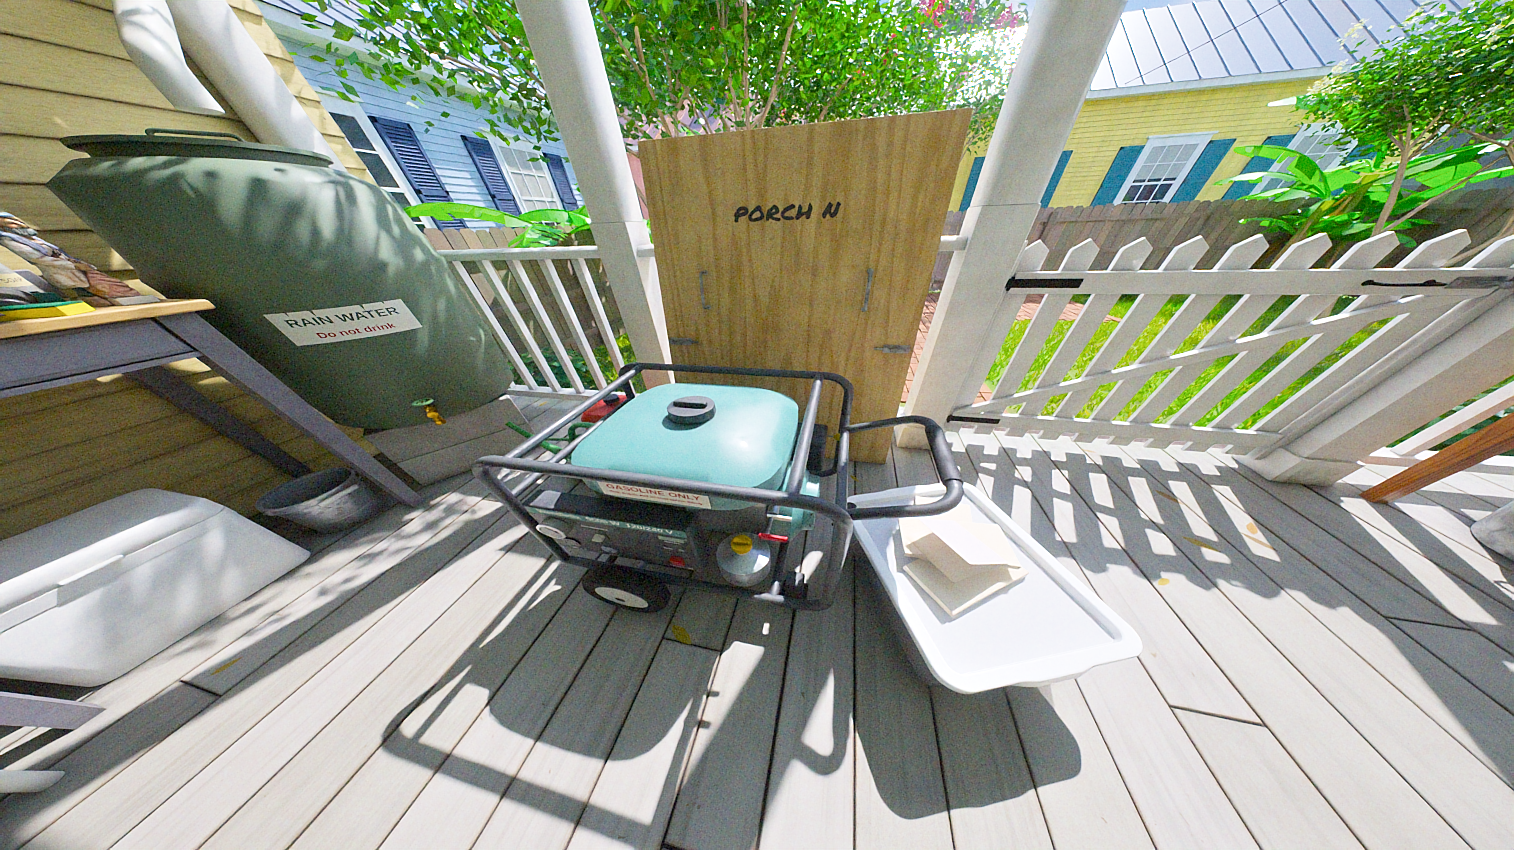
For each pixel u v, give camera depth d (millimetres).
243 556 856
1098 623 587
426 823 526
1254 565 855
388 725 634
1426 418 897
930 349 1079
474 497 1173
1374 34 6502
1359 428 949
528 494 1183
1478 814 498
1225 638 711
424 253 983
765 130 818
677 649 730
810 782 550
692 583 764
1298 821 498
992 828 502
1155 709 614
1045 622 595
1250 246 798
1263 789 526
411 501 1130
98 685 709
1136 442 1313
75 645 671
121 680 716
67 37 789
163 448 964
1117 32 7792
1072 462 1223
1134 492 1083
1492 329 765
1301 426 1033
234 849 511
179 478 994
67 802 560
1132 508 1026
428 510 1125
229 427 1023
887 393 1102
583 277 1181
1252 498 1044
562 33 738
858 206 857
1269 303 863
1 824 542
